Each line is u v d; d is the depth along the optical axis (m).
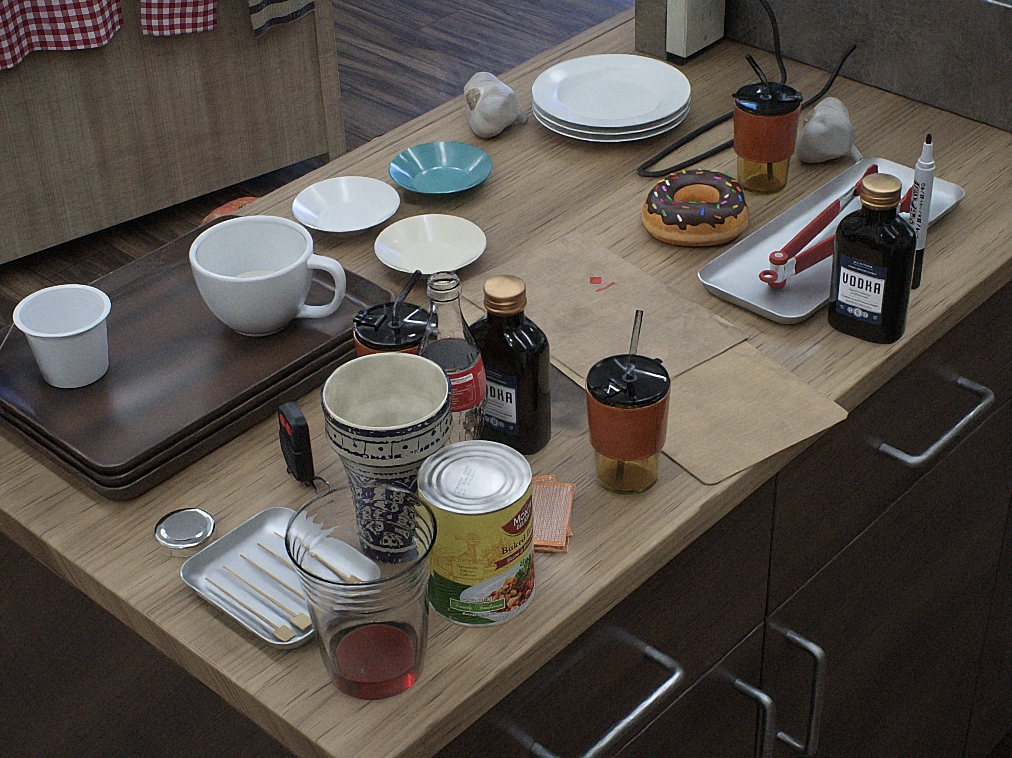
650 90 1.743
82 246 3.306
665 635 1.308
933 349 1.480
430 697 1.108
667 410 1.229
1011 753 2.213
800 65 1.824
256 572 1.207
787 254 1.485
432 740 1.097
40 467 1.315
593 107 1.717
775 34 1.764
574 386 1.374
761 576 1.397
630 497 1.262
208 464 1.311
